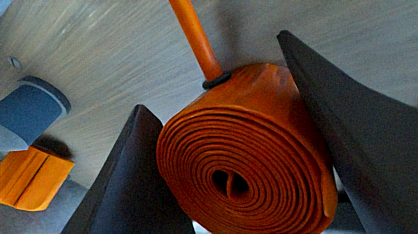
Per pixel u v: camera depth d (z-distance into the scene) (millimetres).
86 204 50
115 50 98
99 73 112
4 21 103
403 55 69
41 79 129
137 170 61
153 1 77
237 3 70
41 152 175
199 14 76
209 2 72
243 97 51
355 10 63
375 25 65
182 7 62
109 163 57
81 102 137
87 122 154
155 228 60
